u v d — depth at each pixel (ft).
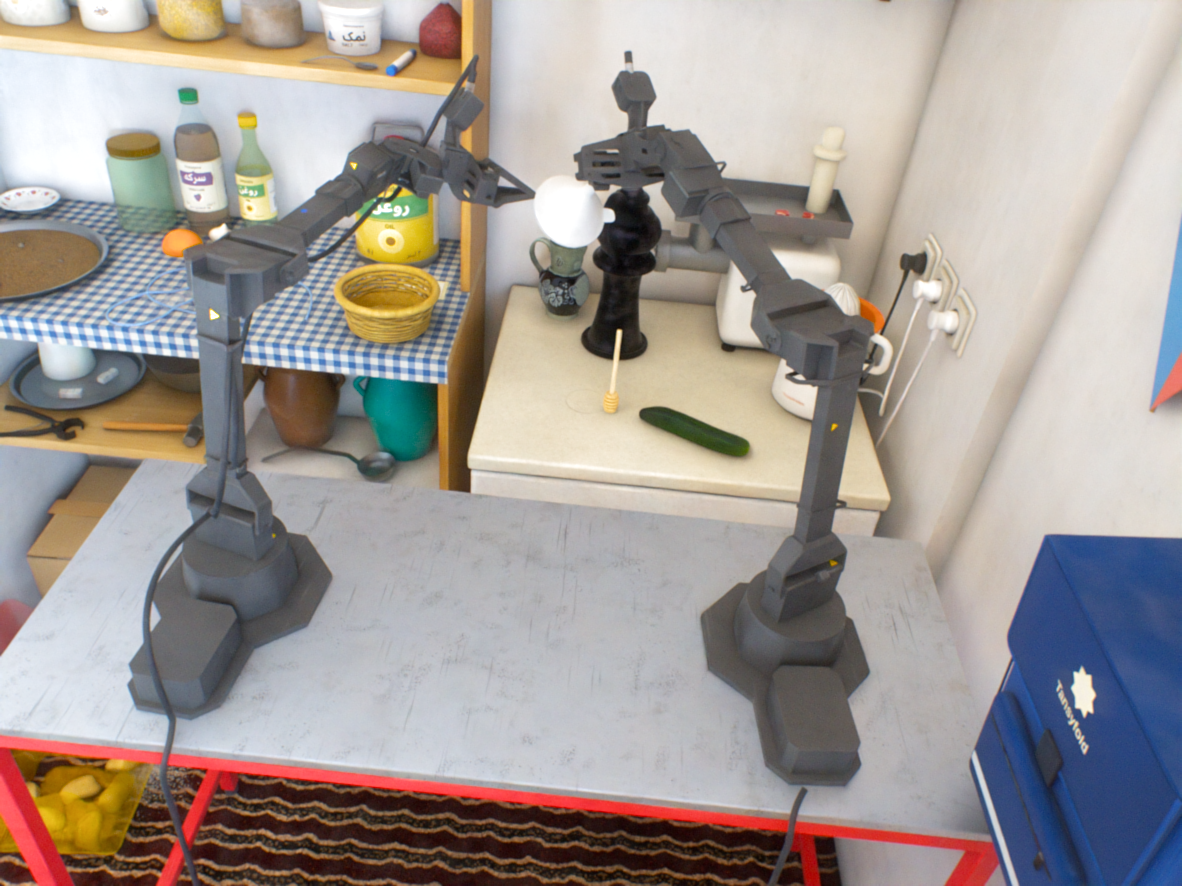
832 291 5.028
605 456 4.906
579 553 4.247
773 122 5.669
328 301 5.431
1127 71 3.380
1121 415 3.418
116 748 3.329
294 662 3.623
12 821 3.667
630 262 5.352
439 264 5.926
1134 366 3.369
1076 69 3.755
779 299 3.295
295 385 6.389
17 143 6.014
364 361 5.053
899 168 5.795
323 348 5.025
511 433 4.995
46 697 3.402
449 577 4.057
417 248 5.755
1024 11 4.299
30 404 6.096
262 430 6.919
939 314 4.617
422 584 4.010
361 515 4.323
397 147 3.995
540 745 3.421
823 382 3.152
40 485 6.931
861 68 5.455
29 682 3.446
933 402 4.918
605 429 5.099
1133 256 3.447
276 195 6.130
